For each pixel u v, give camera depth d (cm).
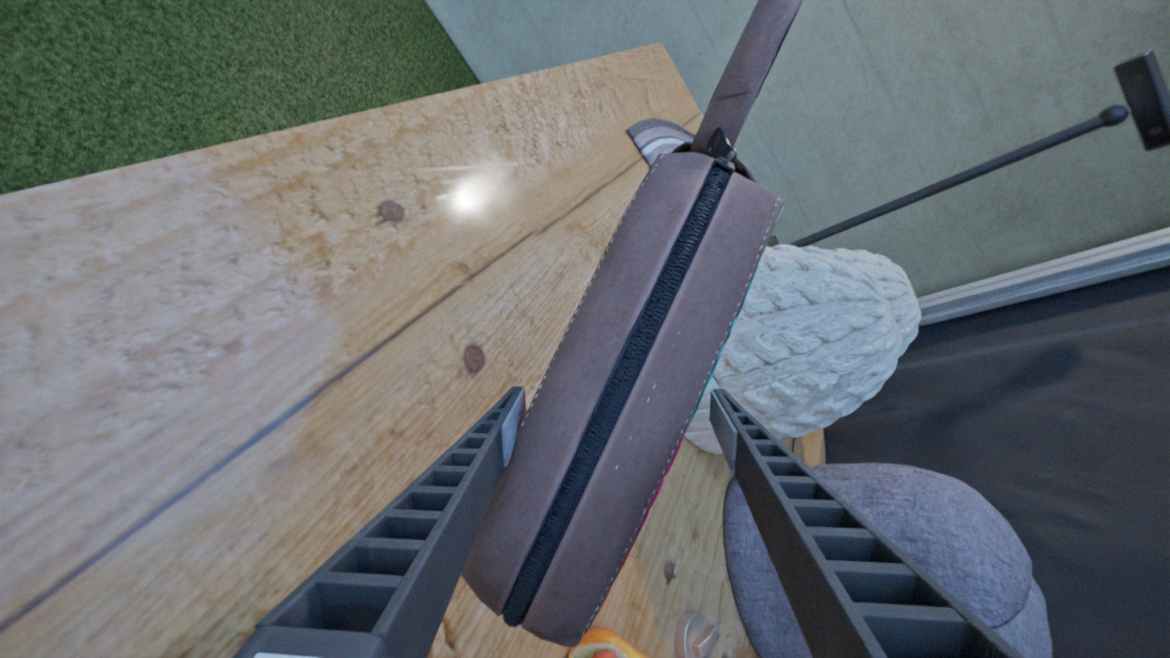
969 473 59.1
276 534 21.5
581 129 53.4
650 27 133.2
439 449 28.6
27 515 16.7
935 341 82.7
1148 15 90.9
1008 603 33.6
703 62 131.7
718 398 15.0
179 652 18.2
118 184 21.6
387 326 28.7
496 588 14.0
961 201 121.0
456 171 37.2
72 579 16.9
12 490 16.6
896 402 76.2
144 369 20.1
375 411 26.6
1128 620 40.7
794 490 10.1
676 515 43.0
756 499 11.0
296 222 26.8
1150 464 48.7
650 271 14.1
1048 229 115.8
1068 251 116.3
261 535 21.1
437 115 37.7
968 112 111.0
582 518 13.6
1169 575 40.7
